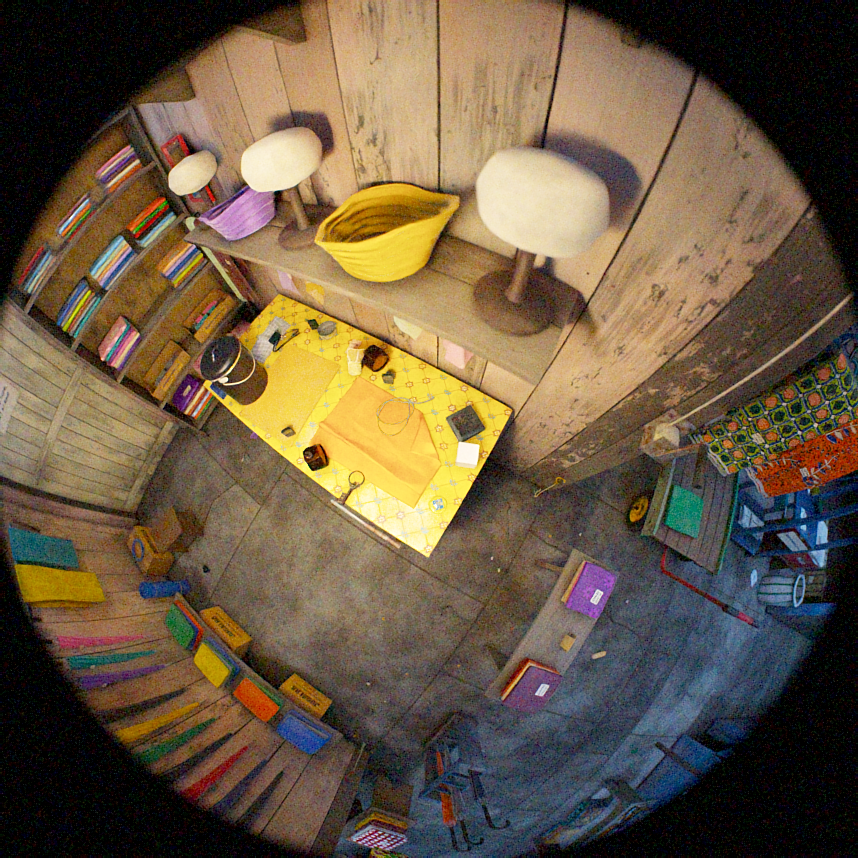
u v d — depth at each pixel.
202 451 1.794
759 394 0.453
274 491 1.700
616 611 1.389
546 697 0.830
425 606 1.471
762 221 0.146
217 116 0.367
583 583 1.028
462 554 1.570
